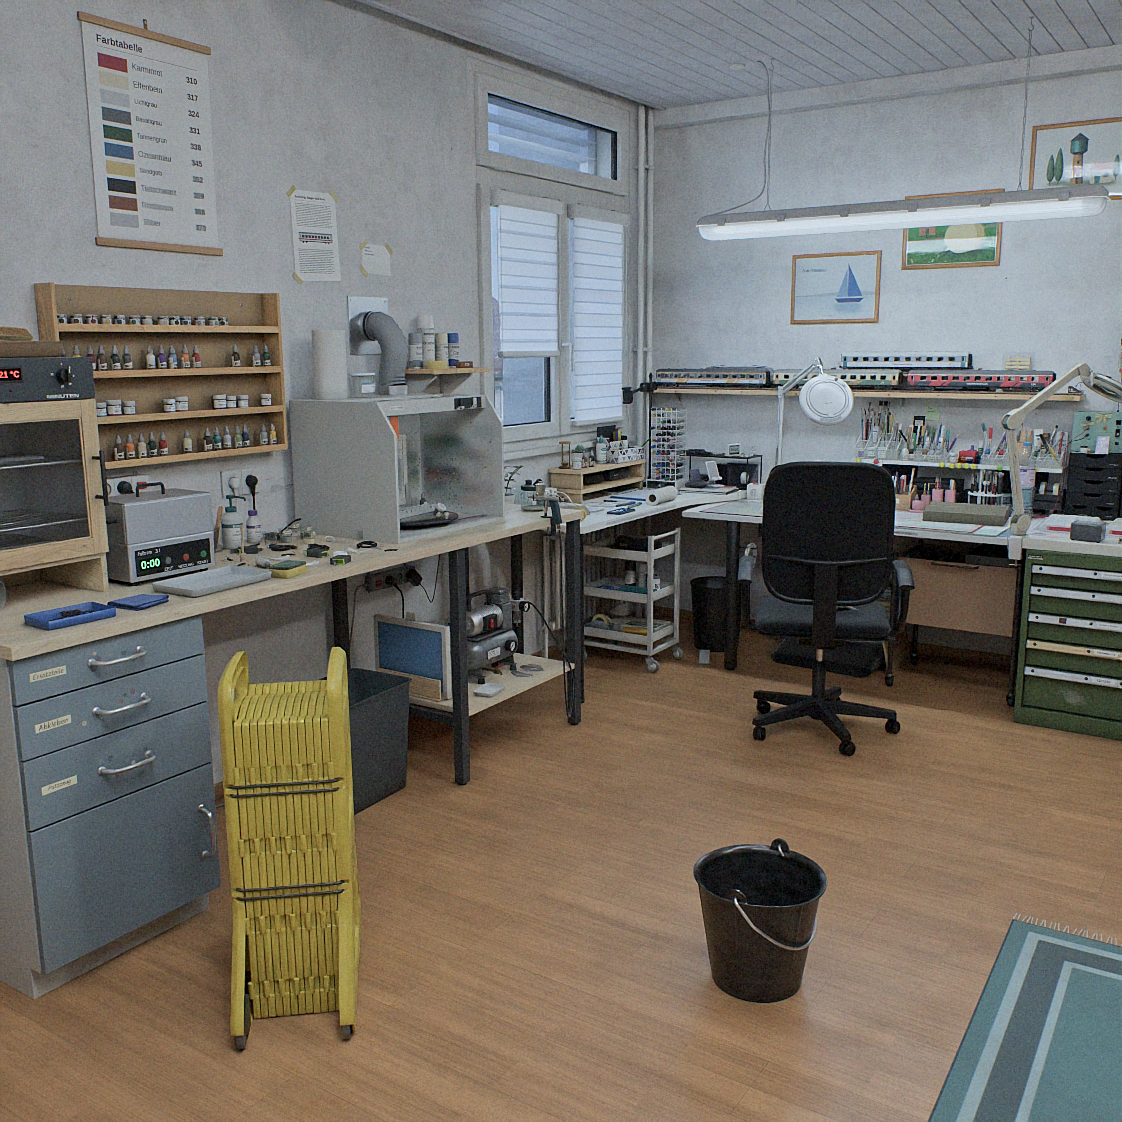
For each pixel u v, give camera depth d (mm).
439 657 3808
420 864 3171
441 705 3781
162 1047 2350
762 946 2438
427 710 3782
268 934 2408
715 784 3729
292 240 3677
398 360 3936
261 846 2371
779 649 5145
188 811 2770
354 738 3447
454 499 4077
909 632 5290
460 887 3034
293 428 3681
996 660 5071
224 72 3384
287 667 3851
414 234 4175
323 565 3165
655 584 5116
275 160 3583
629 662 5169
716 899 2459
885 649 4901
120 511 2862
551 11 3835
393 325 3940
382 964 2659
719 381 5455
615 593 5033
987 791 3652
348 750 2616
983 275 4840
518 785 3734
